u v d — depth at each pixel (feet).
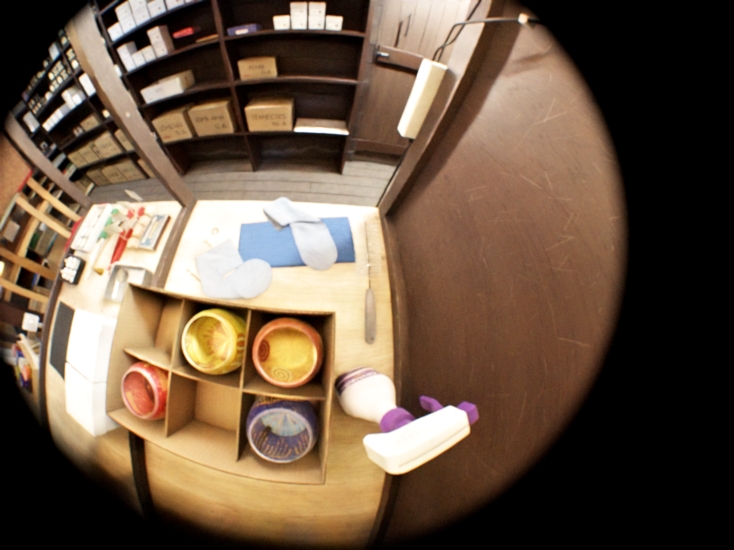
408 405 0.701
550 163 0.209
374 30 2.168
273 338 0.956
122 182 5.534
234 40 2.351
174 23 1.775
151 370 0.623
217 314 0.772
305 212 1.366
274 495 0.473
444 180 0.702
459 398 0.422
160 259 1.116
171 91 2.802
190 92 2.903
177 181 1.180
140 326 0.803
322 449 0.501
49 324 0.754
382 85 3.323
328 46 2.625
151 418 0.486
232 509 0.367
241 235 1.318
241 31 1.948
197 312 0.915
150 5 0.979
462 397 0.411
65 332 0.784
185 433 0.539
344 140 4.405
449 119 0.577
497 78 0.290
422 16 1.646
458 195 0.615
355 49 2.617
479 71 0.350
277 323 0.769
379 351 0.946
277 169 5.398
